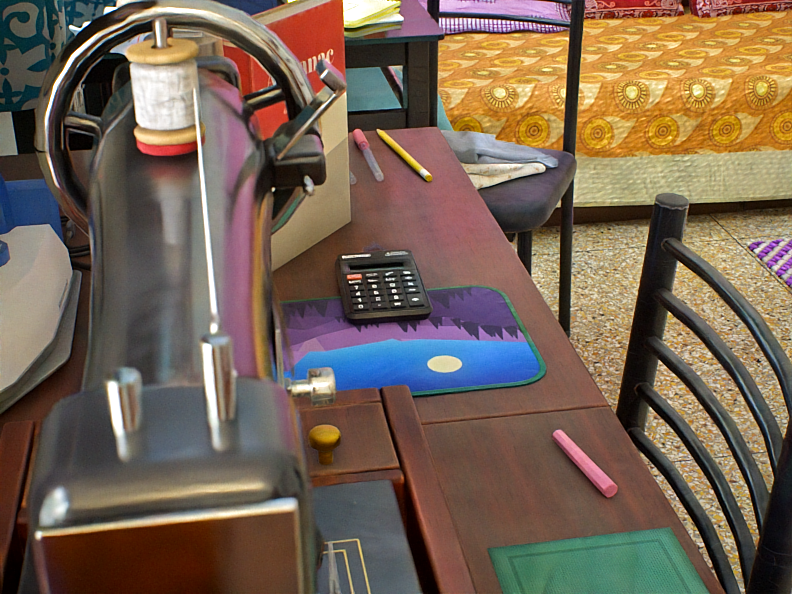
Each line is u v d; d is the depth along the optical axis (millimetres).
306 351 920
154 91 420
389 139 1346
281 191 578
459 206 1182
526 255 2132
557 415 834
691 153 3003
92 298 377
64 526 244
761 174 3060
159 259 364
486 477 769
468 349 919
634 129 2954
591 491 754
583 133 2932
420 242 1105
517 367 893
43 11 1439
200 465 252
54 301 928
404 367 895
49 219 994
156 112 423
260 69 977
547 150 2326
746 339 2532
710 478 870
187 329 322
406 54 1868
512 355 909
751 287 2754
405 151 1311
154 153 429
